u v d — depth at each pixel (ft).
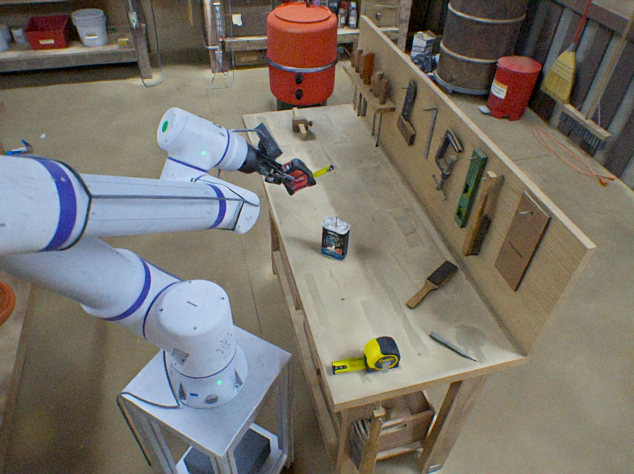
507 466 5.854
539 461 5.910
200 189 3.070
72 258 2.772
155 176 10.012
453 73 12.651
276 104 12.142
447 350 3.729
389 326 3.882
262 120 6.260
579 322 7.531
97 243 3.023
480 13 11.434
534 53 12.295
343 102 12.702
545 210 3.222
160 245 8.503
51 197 1.991
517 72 11.401
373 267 4.364
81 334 7.067
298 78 10.634
